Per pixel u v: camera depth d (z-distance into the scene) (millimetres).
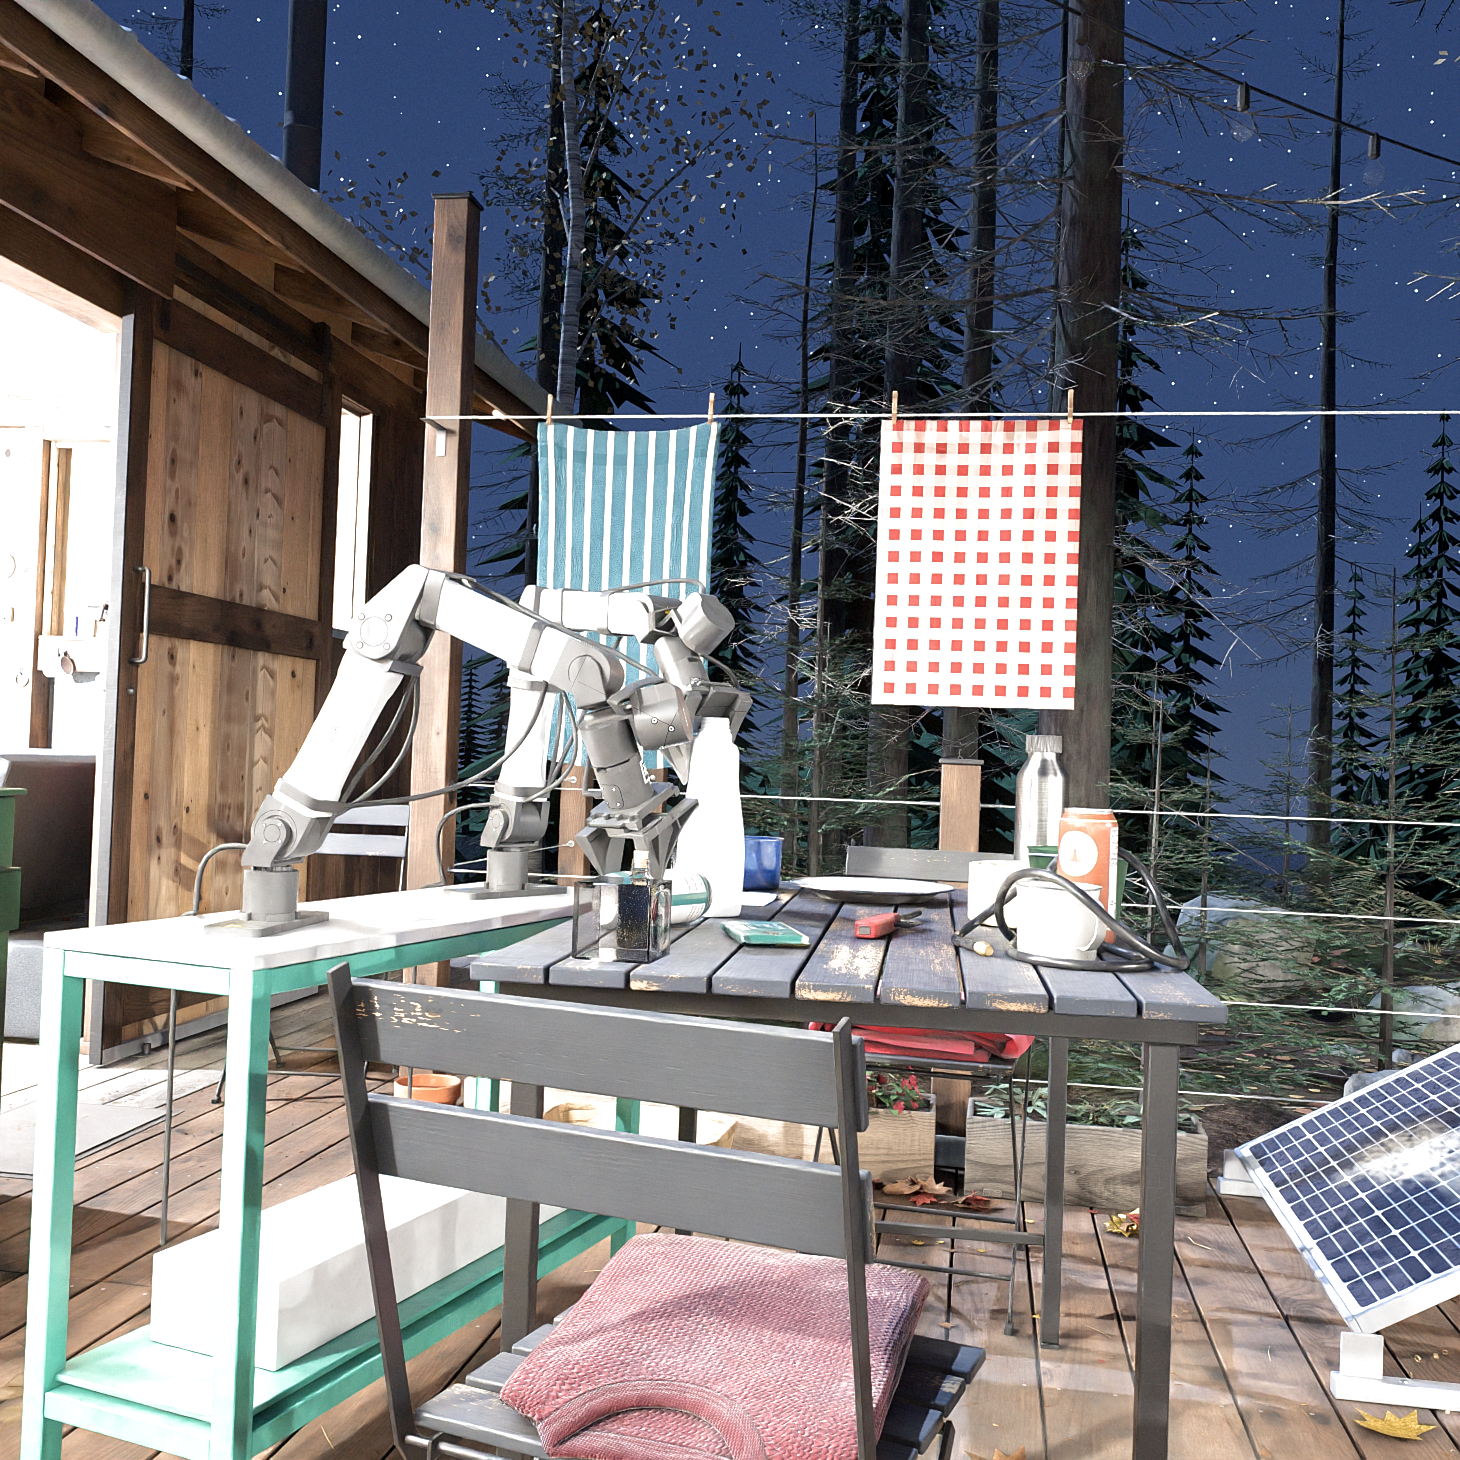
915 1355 1189
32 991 4239
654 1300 1165
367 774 5759
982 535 3242
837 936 1670
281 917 1678
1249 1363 2261
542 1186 965
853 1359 872
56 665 6342
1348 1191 2646
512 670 2150
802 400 6879
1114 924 1454
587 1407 1030
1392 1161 2676
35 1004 4237
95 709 6506
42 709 6501
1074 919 1493
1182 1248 2801
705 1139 3109
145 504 4107
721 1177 904
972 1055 2398
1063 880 1485
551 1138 952
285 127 5887
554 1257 2063
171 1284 1658
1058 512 3215
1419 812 4447
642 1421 1027
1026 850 2021
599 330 10719
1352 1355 2150
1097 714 4744
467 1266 1948
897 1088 3143
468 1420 1045
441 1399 1078
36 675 6452
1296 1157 2938
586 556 3394
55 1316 1574
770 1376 1058
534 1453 1017
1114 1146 3037
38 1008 4235
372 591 5753
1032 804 2018
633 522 3377
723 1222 912
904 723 8412
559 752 3396
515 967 1357
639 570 3372
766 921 1681
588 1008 918
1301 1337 2374
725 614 1924
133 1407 1535
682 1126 2375
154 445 4175
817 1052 855
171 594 4253
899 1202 2987
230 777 4658
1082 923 1496
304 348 5116
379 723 5858
